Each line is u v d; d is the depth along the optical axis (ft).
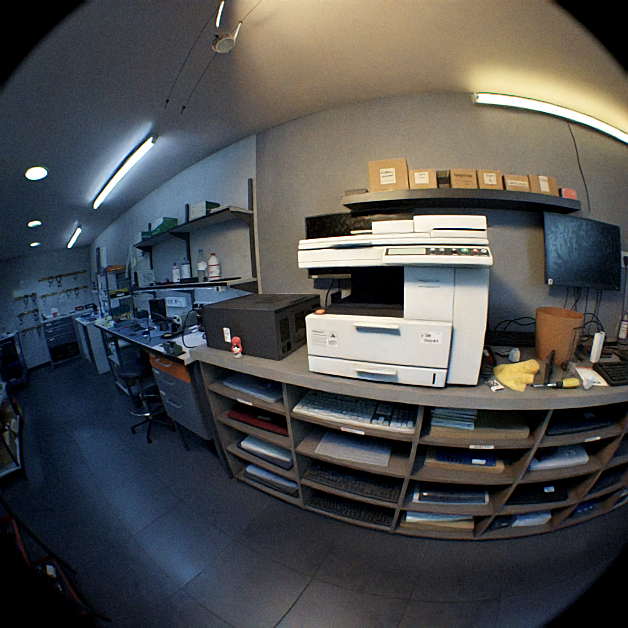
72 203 4.538
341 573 2.099
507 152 2.446
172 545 2.221
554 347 1.833
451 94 2.528
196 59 1.666
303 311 3.323
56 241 7.403
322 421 2.676
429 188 2.693
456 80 2.160
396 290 3.189
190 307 6.199
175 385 3.861
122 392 7.263
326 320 2.264
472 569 1.573
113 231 8.423
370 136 3.354
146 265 6.963
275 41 1.662
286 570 2.166
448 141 2.842
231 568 2.072
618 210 1.518
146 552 1.852
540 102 1.751
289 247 4.457
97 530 1.751
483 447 1.866
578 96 0.966
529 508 1.634
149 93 1.996
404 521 2.620
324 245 2.175
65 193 3.710
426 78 2.311
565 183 2.065
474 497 2.114
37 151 1.485
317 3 1.025
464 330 1.789
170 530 2.536
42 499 1.430
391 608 1.318
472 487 2.268
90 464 3.387
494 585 1.064
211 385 3.593
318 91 2.934
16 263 6.023
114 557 1.386
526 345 2.478
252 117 3.571
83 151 2.540
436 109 2.744
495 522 2.081
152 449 4.659
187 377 3.575
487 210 2.870
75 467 3.033
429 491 2.423
